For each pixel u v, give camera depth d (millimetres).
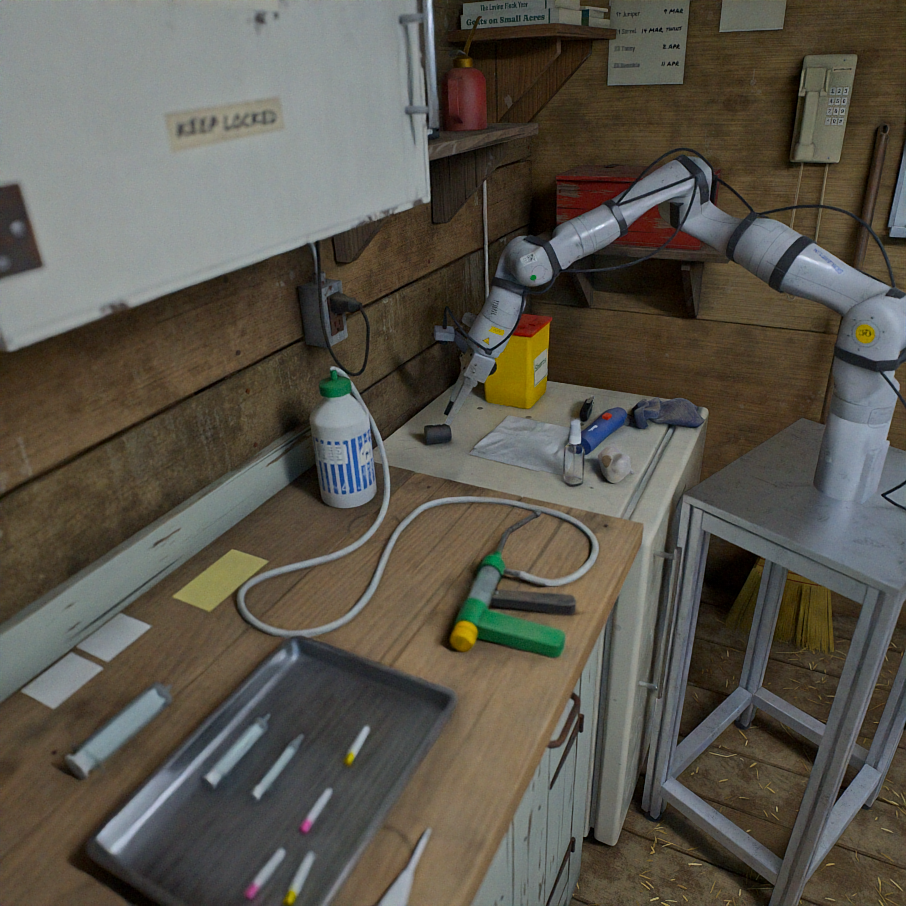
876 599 992
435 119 862
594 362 2162
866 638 1031
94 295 544
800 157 1619
